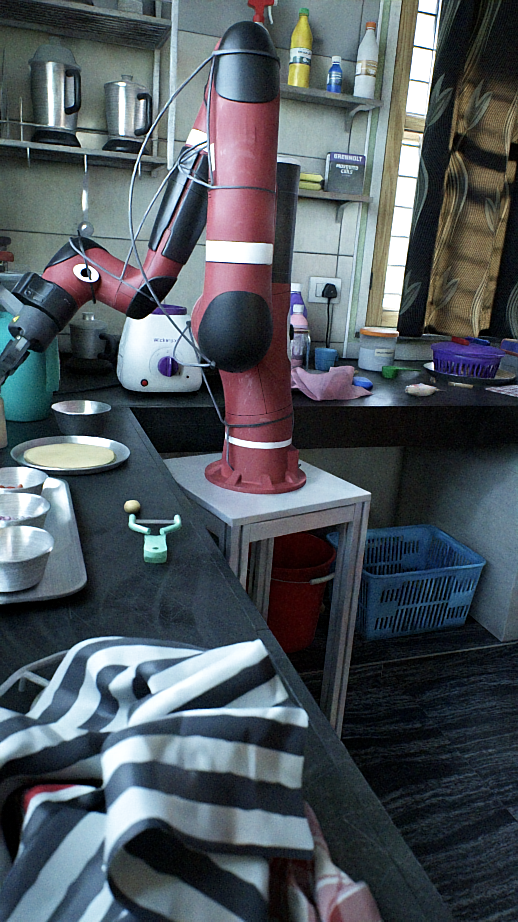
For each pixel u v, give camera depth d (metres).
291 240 1.251
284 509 1.239
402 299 2.356
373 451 2.645
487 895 1.327
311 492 1.336
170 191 1.176
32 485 0.932
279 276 1.254
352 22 2.141
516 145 2.397
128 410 1.487
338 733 1.516
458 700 1.921
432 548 2.402
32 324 1.163
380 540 2.349
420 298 2.338
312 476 1.433
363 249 2.386
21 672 0.539
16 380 1.301
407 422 1.768
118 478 1.058
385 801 1.541
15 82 1.896
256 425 1.302
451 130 2.204
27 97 1.916
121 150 1.865
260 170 1.010
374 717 1.823
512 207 2.462
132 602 0.698
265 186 1.021
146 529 0.835
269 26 2.066
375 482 2.690
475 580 2.149
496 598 2.179
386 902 0.392
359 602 2.086
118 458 1.144
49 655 0.599
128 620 0.664
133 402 1.565
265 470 1.327
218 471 1.369
